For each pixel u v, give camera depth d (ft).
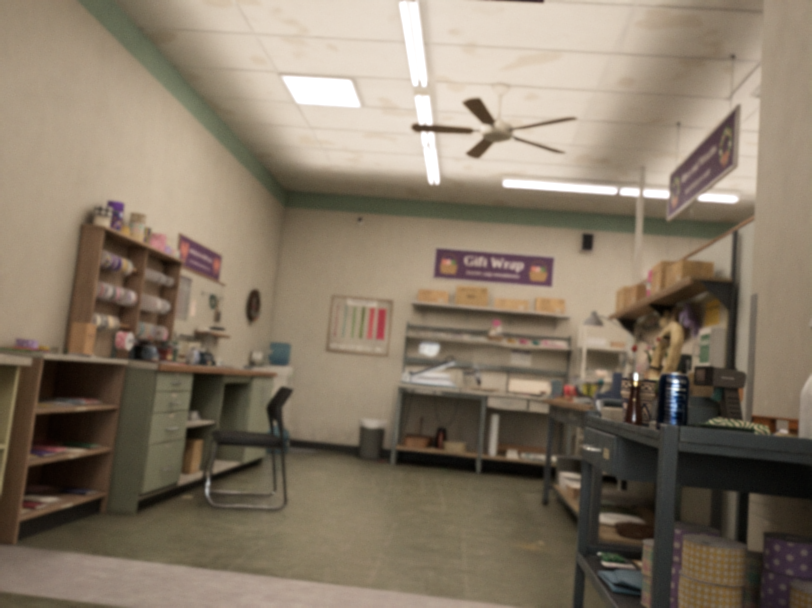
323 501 17.561
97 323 14.983
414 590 10.809
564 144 21.659
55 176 13.872
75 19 14.086
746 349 12.757
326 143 23.750
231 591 9.930
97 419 14.234
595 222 29.247
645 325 19.672
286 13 15.328
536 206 29.196
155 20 16.220
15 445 11.373
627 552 6.717
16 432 11.396
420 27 14.982
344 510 16.655
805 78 6.508
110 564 10.653
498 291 29.233
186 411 16.095
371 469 24.549
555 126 20.309
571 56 16.044
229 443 15.748
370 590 10.595
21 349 11.811
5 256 12.598
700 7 13.592
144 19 16.223
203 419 18.504
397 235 29.822
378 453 27.645
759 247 7.231
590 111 19.018
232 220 24.068
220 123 22.223
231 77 19.032
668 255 28.871
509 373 28.110
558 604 10.797
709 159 16.213
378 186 28.468
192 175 20.425
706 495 14.149
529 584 11.766
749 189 24.336
